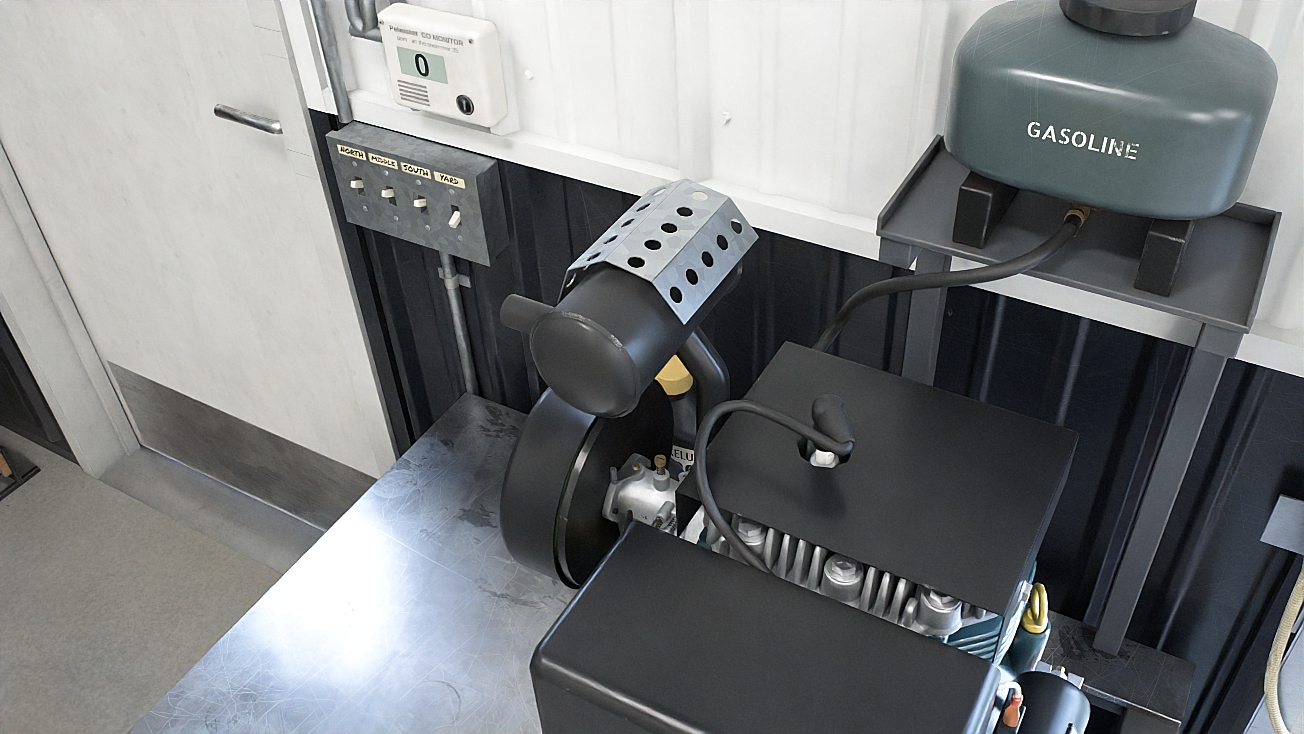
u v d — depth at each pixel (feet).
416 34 3.703
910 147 3.209
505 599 4.013
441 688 3.746
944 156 3.002
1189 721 4.040
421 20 3.681
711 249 2.537
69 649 6.812
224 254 5.993
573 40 3.628
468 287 4.656
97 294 7.040
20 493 7.836
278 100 4.395
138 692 6.561
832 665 2.170
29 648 6.829
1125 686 3.628
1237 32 2.607
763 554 2.420
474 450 4.588
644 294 2.420
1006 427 2.524
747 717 2.093
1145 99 2.253
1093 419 3.481
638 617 2.276
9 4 5.631
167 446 7.871
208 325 6.543
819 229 3.494
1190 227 2.450
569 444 2.616
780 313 3.876
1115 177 2.368
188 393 7.209
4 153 6.546
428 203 4.140
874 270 3.568
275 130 4.784
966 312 3.486
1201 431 3.310
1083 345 3.342
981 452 2.470
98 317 7.227
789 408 2.604
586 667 2.193
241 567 7.247
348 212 4.416
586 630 2.258
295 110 4.379
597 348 2.326
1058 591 3.990
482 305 4.663
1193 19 2.356
